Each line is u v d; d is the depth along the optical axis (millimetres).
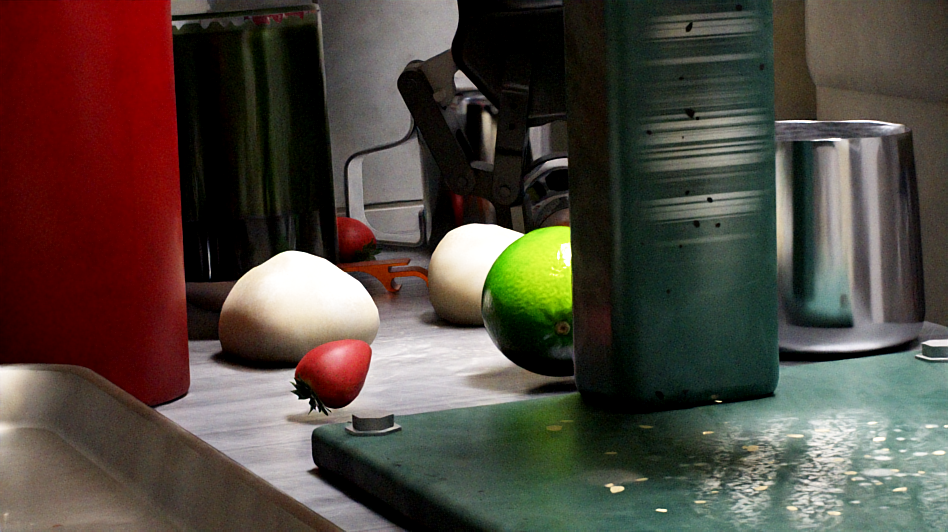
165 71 925
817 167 957
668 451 771
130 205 913
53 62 897
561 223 1112
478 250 1057
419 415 833
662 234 816
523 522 696
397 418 830
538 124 1106
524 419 821
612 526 688
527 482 740
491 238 1064
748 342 833
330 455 808
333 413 908
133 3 907
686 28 810
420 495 740
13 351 917
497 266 941
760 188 828
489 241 1062
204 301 1060
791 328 966
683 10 810
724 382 832
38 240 907
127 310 917
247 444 865
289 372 983
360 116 1335
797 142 958
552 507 710
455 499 724
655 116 810
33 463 841
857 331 964
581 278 838
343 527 753
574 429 805
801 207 960
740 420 809
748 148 825
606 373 828
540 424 813
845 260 960
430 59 1114
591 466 756
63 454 847
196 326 1086
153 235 922
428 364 988
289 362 988
